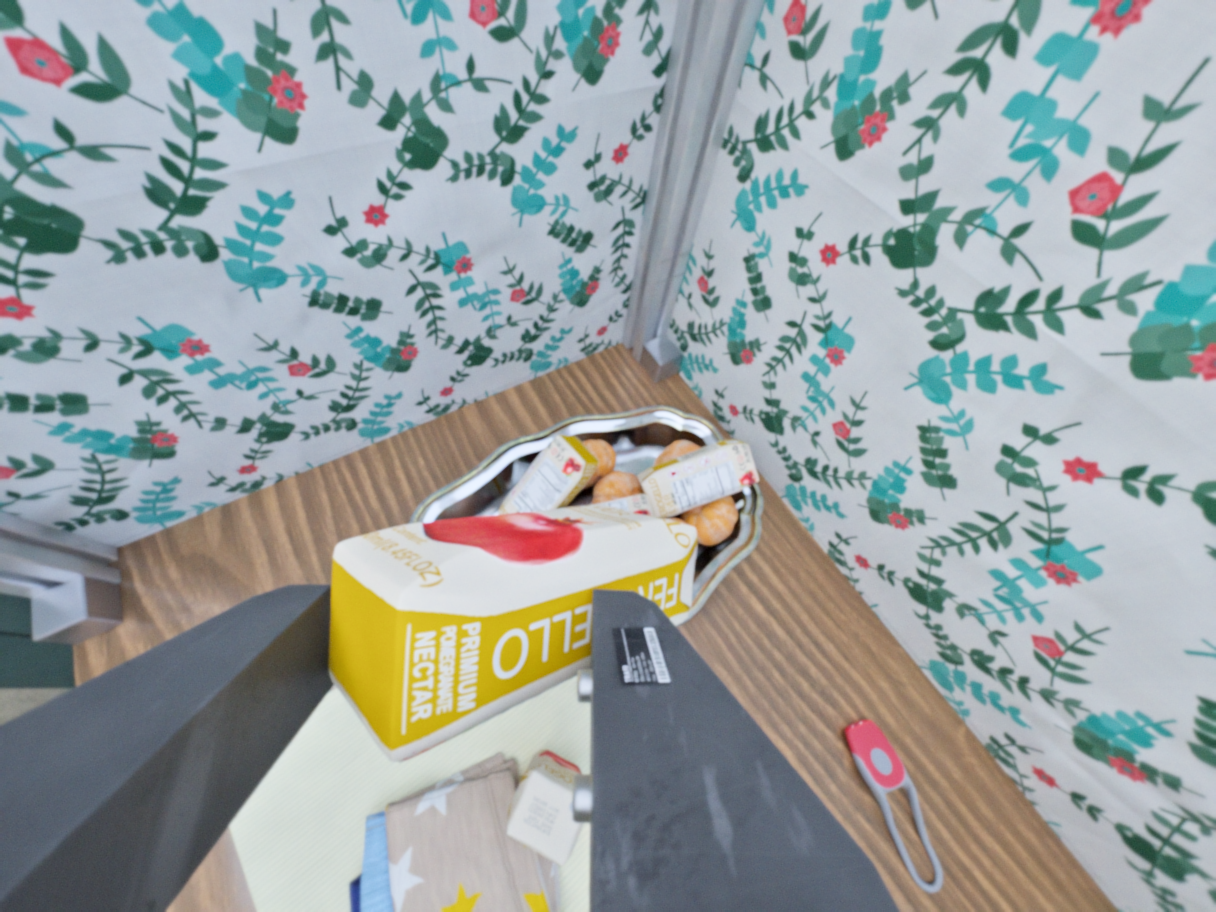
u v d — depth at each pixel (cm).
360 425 45.2
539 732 36.6
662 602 13.2
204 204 24.8
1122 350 20.9
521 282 41.3
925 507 33.8
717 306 44.5
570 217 38.3
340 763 34.7
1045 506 26.6
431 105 26.7
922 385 29.9
